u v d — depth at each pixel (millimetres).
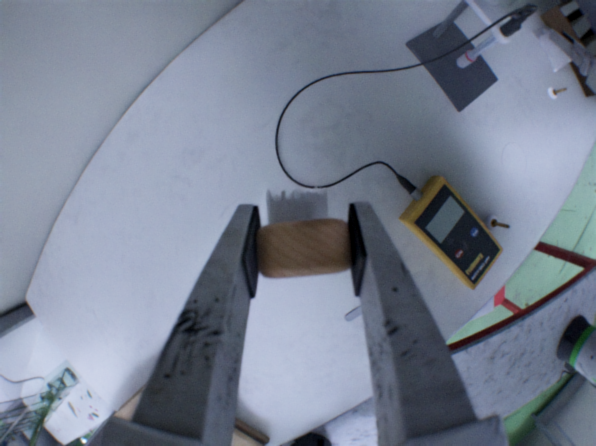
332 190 384
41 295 439
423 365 54
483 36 335
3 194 236
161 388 51
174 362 58
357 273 96
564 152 352
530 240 379
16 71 143
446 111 360
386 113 366
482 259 352
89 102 295
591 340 361
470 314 400
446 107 359
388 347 61
